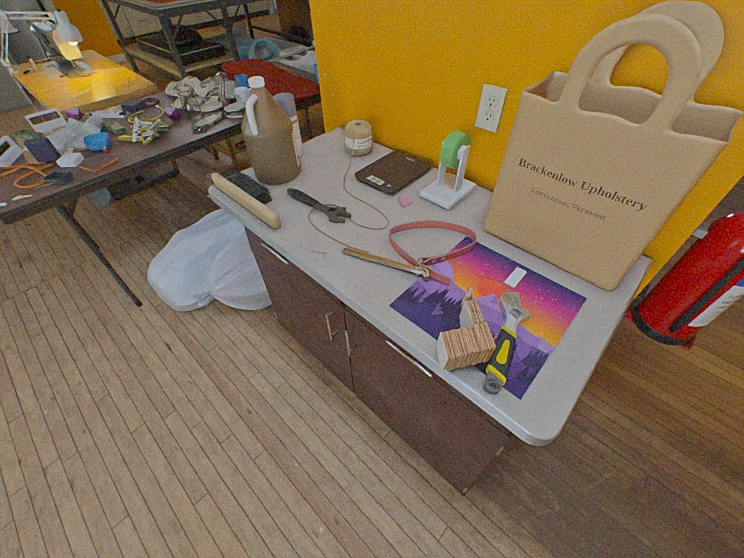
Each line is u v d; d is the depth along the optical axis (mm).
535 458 1338
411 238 926
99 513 1243
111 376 1611
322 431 1422
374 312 760
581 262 790
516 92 872
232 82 2011
